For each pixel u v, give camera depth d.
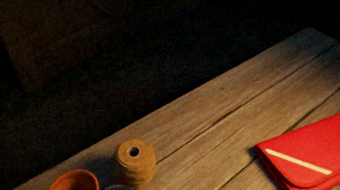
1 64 1.892
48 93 1.845
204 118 0.772
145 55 2.229
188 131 0.734
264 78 0.920
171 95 1.928
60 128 1.654
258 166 0.678
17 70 1.677
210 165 0.668
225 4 2.986
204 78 2.089
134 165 0.550
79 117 1.724
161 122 0.748
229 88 0.870
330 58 1.034
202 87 0.863
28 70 1.735
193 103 0.810
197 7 2.882
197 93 0.842
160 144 0.698
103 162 0.650
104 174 0.629
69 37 1.861
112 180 0.621
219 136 0.732
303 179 0.625
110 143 0.688
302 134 0.722
